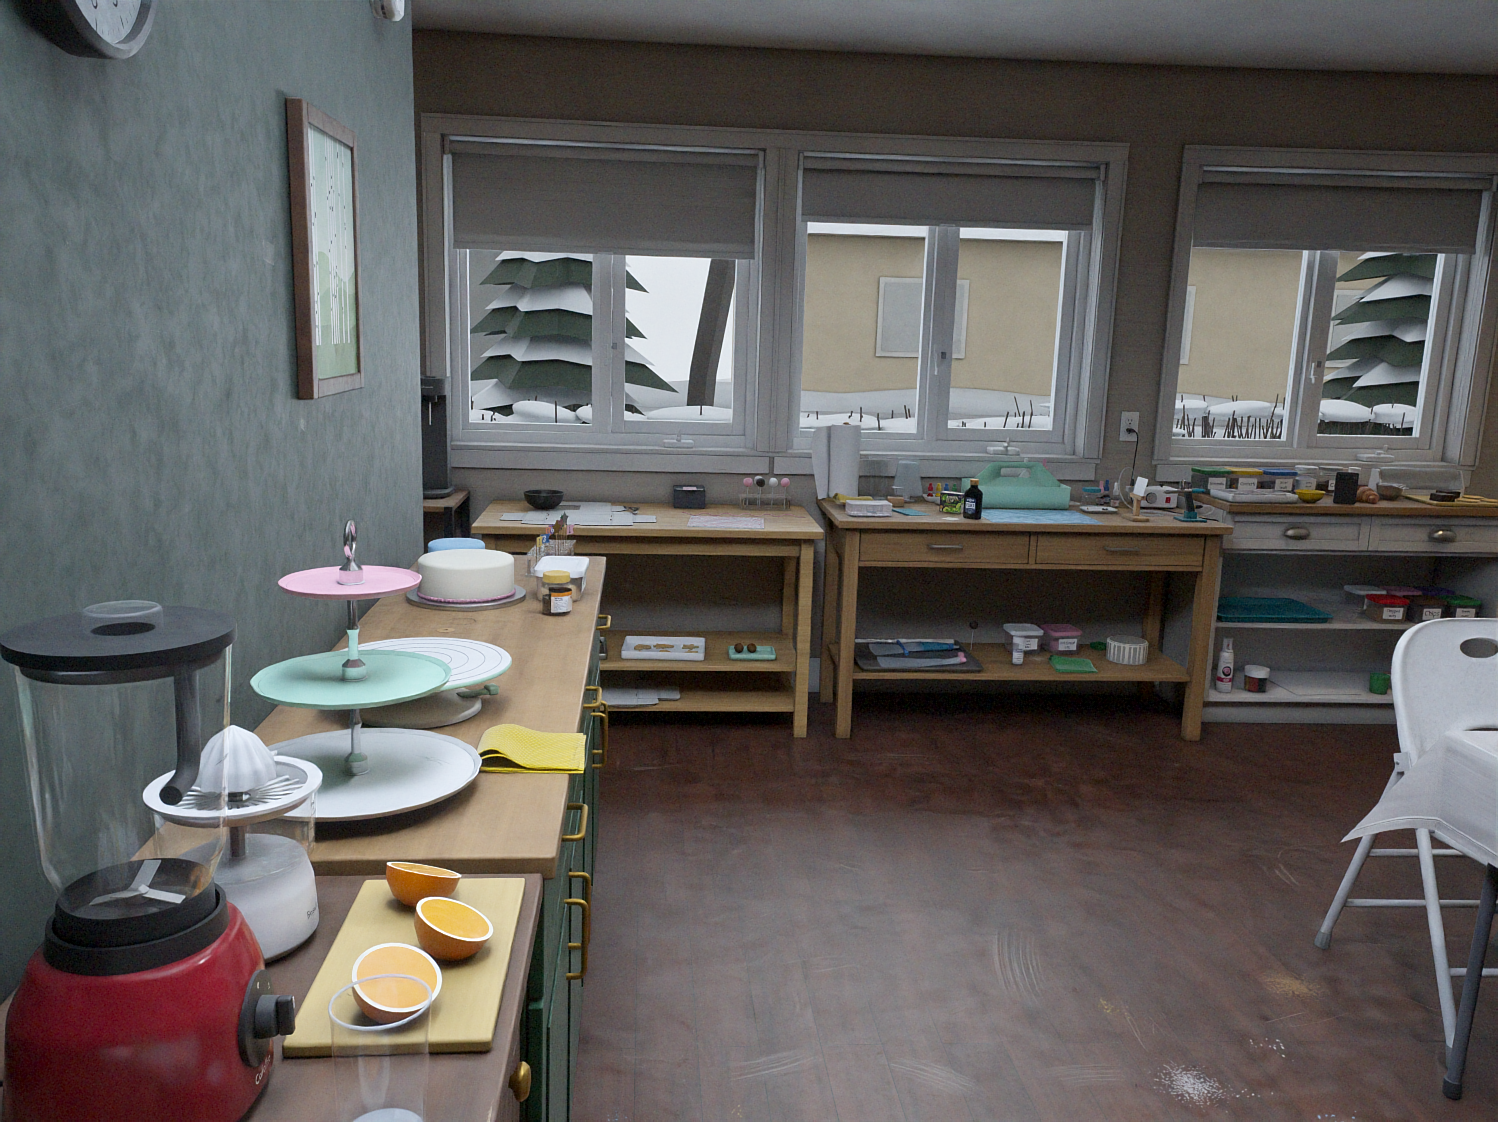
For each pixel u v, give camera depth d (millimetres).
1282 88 4641
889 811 3742
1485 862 2495
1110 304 4728
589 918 1930
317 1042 1021
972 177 4661
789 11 3943
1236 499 4481
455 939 1124
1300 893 3295
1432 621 2778
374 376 2521
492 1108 963
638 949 2883
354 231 2244
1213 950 2974
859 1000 2697
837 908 3113
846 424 4626
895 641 4781
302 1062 1016
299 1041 1021
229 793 1173
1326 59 4463
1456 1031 2418
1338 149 4681
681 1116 2292
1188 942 3007
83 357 1227
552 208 4564
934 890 3230
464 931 1142
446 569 2516
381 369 2587
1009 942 2973
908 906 3137
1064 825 3683
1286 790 4033
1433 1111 2400
